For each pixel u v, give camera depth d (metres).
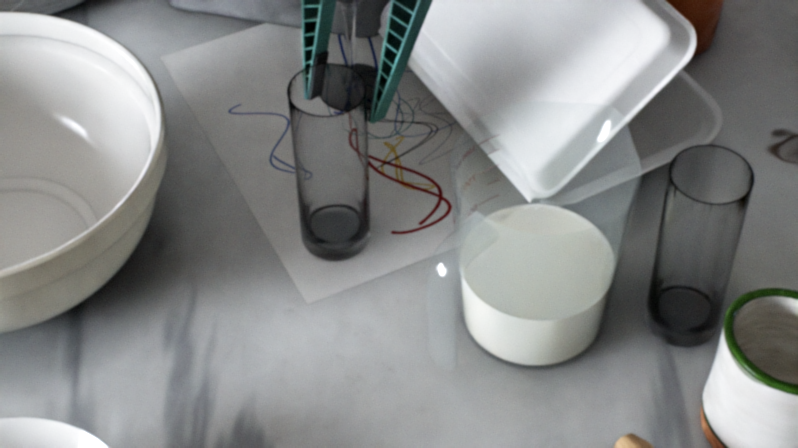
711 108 1.094
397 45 0.965
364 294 1.037
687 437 0.952
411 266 1.054
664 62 0.998
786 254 1.058
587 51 1.022
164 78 1.194
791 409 0.872
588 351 1.000
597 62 1.015
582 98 1.012
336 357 0.999
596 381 0.983
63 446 0.895
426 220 1.084
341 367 0.993
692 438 0.951
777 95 1.172
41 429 0.895
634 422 0.960
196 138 1.146
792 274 1.045
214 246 1.069
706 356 0.996
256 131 1.150
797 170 1.115
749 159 1.123
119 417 0.968
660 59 0.996
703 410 0.944
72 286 0.937
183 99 1.176
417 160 1.126
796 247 1.062
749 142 1.136
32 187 1.093
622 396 0.975
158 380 0.988
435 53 1.094
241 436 0.956
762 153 1.128
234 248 1.068
